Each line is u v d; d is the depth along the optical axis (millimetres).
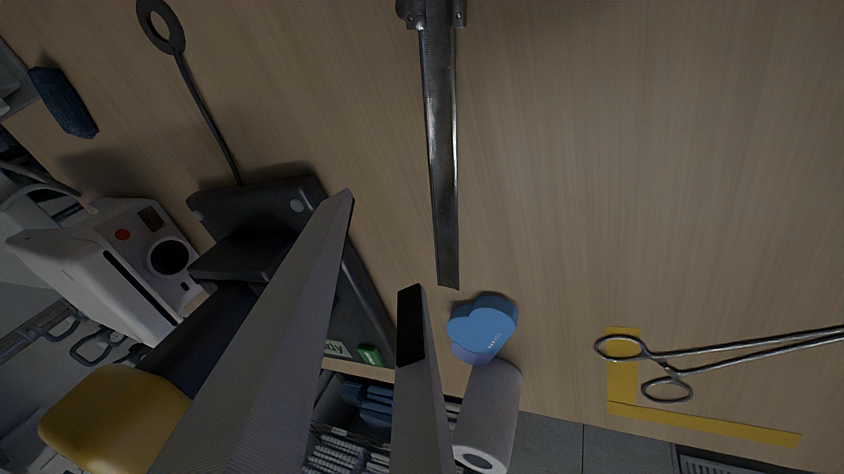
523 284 226
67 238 285
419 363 103
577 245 192
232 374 50
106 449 158
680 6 118
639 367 235
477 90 160
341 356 358
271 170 247
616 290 202
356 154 209
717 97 129
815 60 114
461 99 165
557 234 192
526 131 163
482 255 223
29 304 1128
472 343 269
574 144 159
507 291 236
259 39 185
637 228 173
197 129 248
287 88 198
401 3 146
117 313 286
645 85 135
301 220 238
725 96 128
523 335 259
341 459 1881
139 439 169
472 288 247
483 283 239
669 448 1420
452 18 140
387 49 163
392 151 198
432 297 271
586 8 127
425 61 158
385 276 276
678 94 133
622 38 129
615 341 227
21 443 1109
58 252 265
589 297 212
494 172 183
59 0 220
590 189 169
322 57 178
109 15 212
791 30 112
